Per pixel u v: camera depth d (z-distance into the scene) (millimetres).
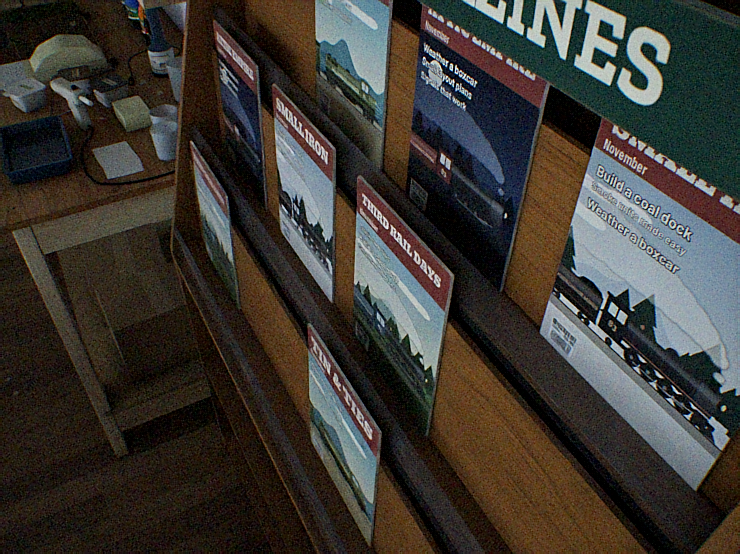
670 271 532
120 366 2037
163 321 1913
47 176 1559
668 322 549
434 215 841
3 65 1921
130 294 1949
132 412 1964
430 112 781
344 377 884
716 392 526
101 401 1881
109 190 1526
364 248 882
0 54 1975
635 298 574
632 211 550
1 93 1861
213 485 1981
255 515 1911
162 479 1997
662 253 534
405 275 795
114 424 1959
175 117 1767
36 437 2110
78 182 1551
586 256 614
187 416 2163
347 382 878
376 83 878
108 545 1850
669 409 576
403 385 896
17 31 2097
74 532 1878
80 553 1834
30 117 1775
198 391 2044
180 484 1985
